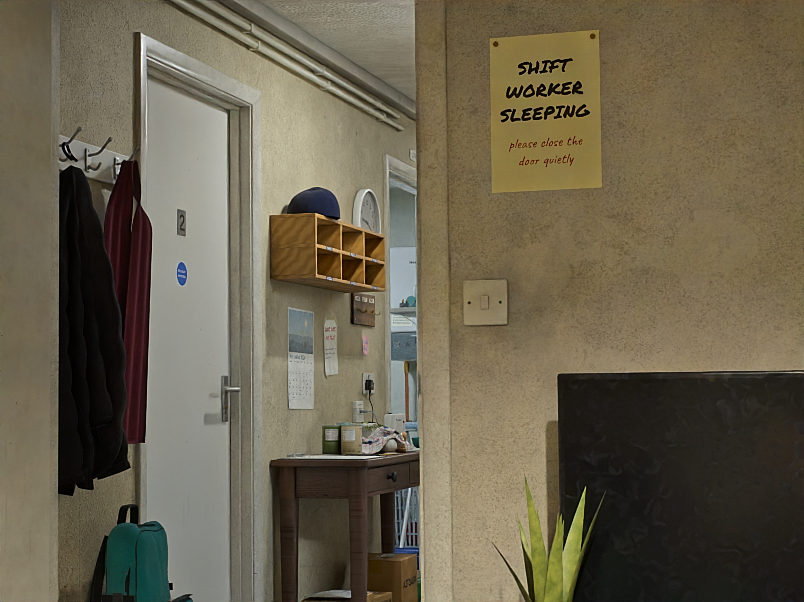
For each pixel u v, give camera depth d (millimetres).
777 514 2452
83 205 3721
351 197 6021
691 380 2505
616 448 2535
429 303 2849
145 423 4138
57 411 3214
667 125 2749
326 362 5675
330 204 5231
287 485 5102
